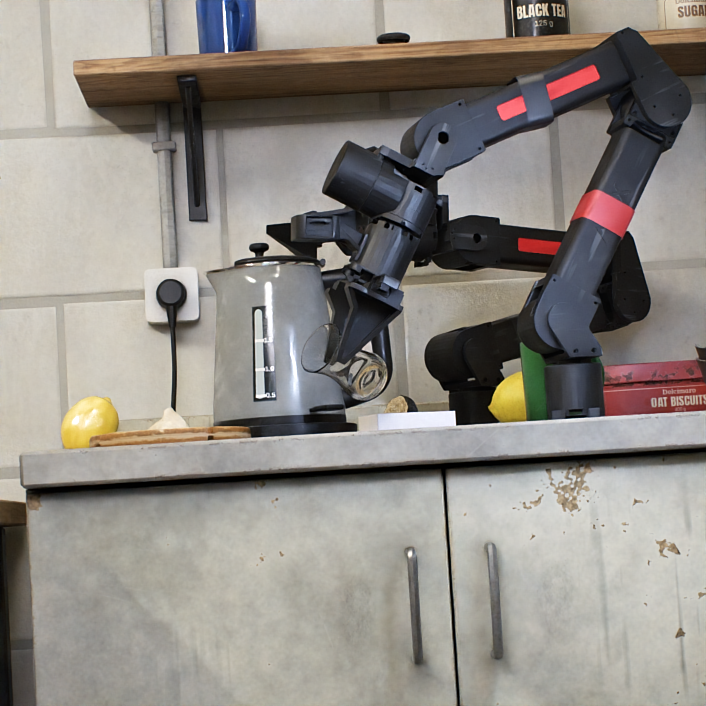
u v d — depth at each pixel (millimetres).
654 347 2822
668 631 2194
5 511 2496
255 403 2406
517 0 2719
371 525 2192
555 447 2181
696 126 2851
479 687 2182
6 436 2780
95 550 2180
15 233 2803
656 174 2843
